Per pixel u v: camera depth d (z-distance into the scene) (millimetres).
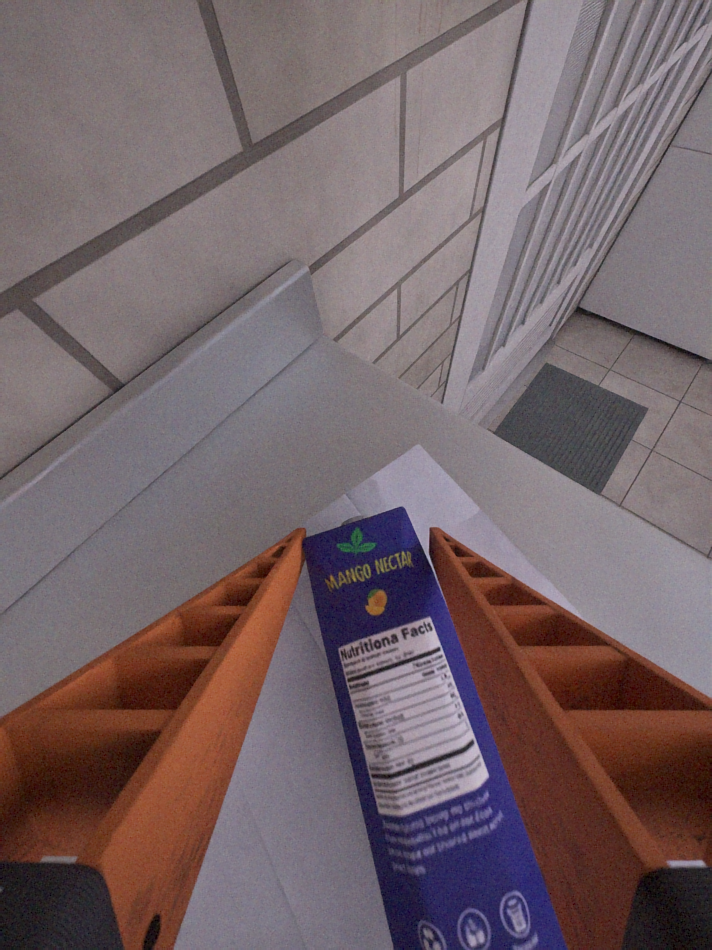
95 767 51
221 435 207
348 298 259
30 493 147
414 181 242
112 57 107
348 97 171
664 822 53
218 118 136
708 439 1099
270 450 200
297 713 141
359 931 113
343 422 204
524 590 91
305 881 120
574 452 1113
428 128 224
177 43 116
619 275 1193
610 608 150
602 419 1158
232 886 121
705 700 54
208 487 192
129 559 178
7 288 118
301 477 190
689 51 631
